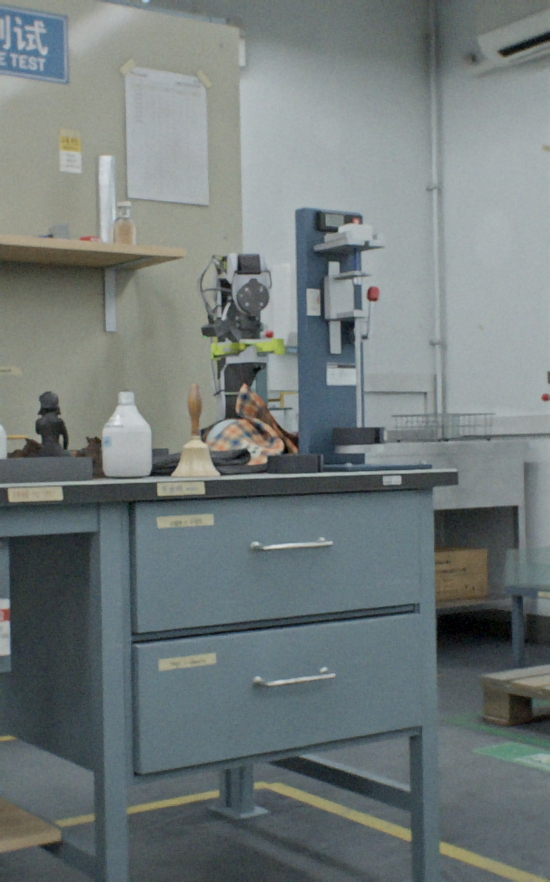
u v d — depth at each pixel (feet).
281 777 10.925
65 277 9.247
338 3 18.542
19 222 9.060
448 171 19.317
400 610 8.011
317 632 7.570
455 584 17.608
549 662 16.331
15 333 9.033
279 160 17.945
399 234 19.102
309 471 7.625
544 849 8.874
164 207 9.697
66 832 7.449
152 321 9.628
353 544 7.724
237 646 7.267
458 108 19.119
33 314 9.108
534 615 17.947
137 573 6.930
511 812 9.772
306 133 18.203
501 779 10.730
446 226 19.370
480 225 18.767
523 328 18.084
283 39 18.009
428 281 19.397
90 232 9.359
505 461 17.453
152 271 9.634
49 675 7.732
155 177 9.651
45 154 9.175
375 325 18.833
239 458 8.060
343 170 18.551
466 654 17.062
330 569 7.628
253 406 8.599
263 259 8.538
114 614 6.897
